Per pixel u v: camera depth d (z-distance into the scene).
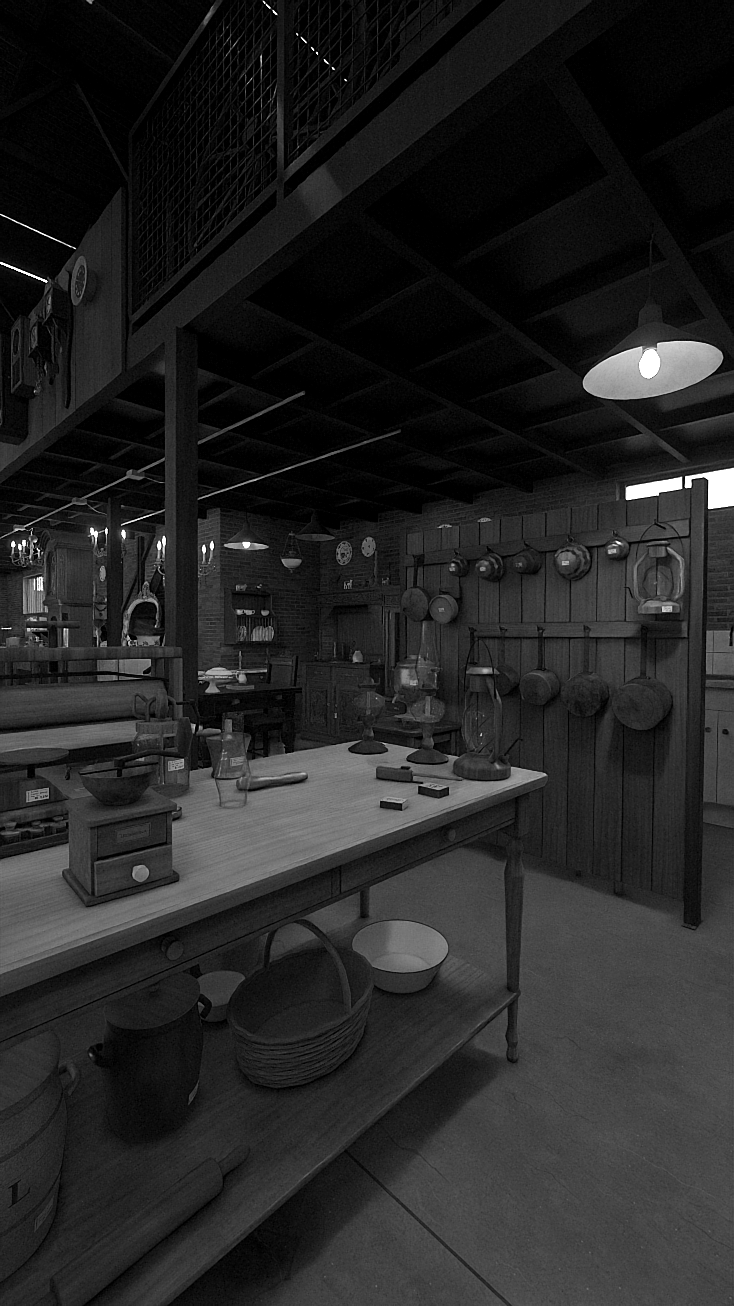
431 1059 1.287
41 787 1.124
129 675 1.711
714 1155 1.263
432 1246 1.072
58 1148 0.902
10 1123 0.835
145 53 3.871
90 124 4.414
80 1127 1.102
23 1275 0.844
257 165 2.202
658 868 2.360
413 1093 1.435
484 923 2.291
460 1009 1.461
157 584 6.734
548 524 2.691
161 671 1.852
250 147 2.183
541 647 2.659
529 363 2.789
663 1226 1.109
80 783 4.412
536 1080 1.479
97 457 4.103
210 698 4.040
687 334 1.547
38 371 3.338
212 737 1.509
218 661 5.972
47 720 1.532
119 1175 1.004
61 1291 0.782
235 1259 1.048
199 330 2.314
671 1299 0.985
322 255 2.002
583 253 1.983
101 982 0.745
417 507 5.729
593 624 2.522
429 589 3.204
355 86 1.837
